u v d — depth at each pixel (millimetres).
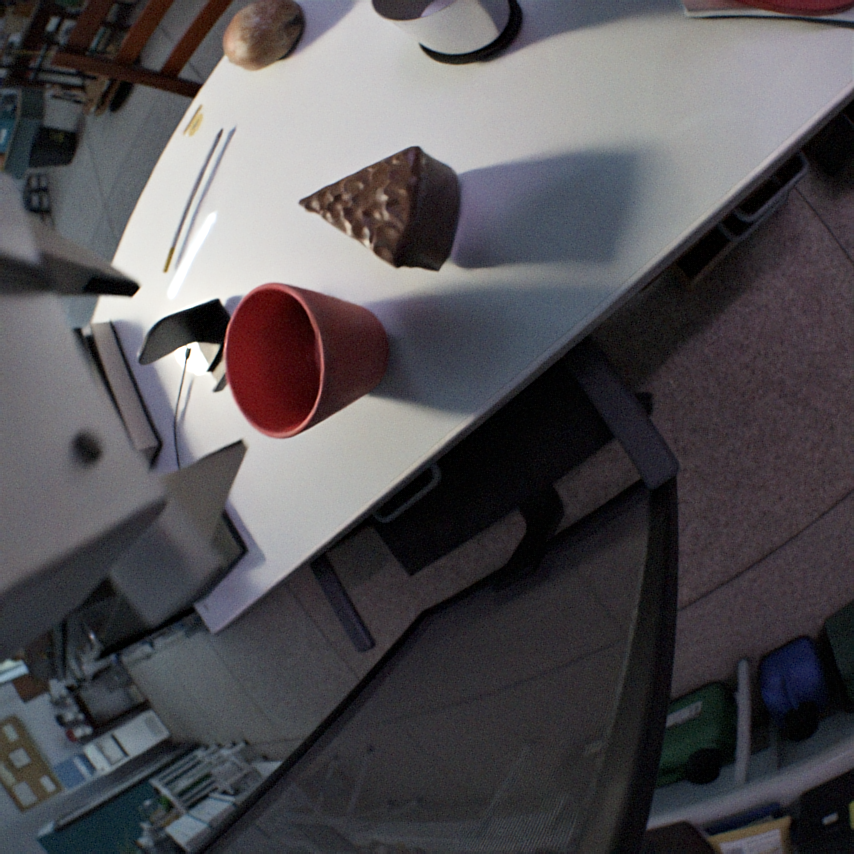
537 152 309
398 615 1453
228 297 480
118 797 1970
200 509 107
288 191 419
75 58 520
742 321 875
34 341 60
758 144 232
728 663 985
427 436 393
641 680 226
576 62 277
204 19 653
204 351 498
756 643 943
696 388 952
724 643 987
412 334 383
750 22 201
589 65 273
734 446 928
